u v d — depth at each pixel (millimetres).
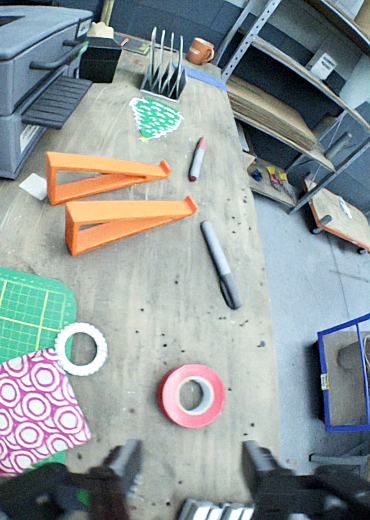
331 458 905
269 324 343
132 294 281
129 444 98
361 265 2265
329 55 1158
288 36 1101
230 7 974
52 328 221
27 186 281
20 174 283
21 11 192
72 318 236
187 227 363
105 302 262
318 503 51
